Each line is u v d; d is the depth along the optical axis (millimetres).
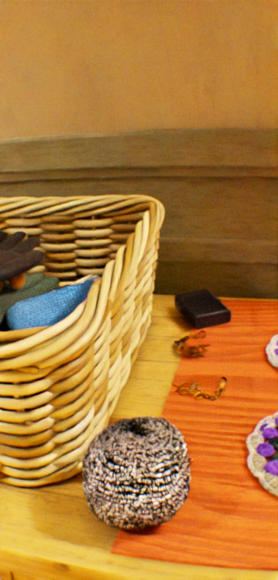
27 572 365
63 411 397
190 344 616
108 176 742
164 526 372
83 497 411
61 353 368
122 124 720
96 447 378
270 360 559
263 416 481
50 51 712
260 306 689
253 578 321
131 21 669
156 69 683
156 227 596
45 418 398
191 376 555
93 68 705
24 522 387
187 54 666
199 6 639
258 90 656
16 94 746
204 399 516
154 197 742
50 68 720
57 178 763
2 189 801
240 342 610
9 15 708
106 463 358
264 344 600
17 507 403
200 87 676
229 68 657
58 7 687
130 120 716
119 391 533
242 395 515
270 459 420
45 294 587
